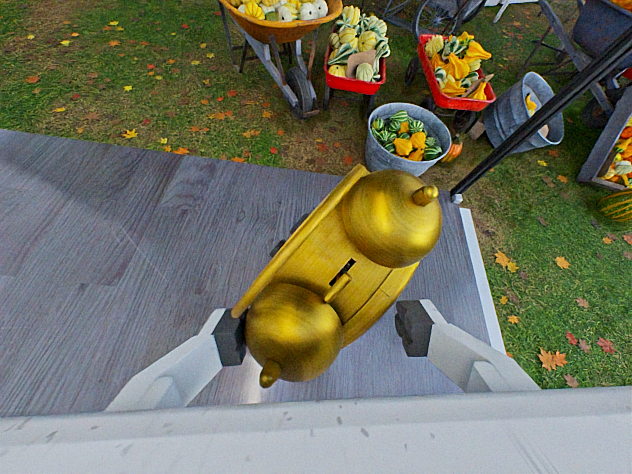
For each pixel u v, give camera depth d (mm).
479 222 1440
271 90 1823
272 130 1622
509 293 1240
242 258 451
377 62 1551
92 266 415
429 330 85
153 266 426
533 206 1526
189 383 77
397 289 96
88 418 51
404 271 98
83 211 461
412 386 382
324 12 1235
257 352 82
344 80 1452
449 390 385
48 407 324
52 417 52
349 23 1589
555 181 1665
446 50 1558
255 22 1082
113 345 364
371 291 95
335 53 1532
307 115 1512
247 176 544
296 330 77
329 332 81
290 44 1632
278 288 88
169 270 426
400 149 1328
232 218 489
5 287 386
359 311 95
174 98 1660
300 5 1251
